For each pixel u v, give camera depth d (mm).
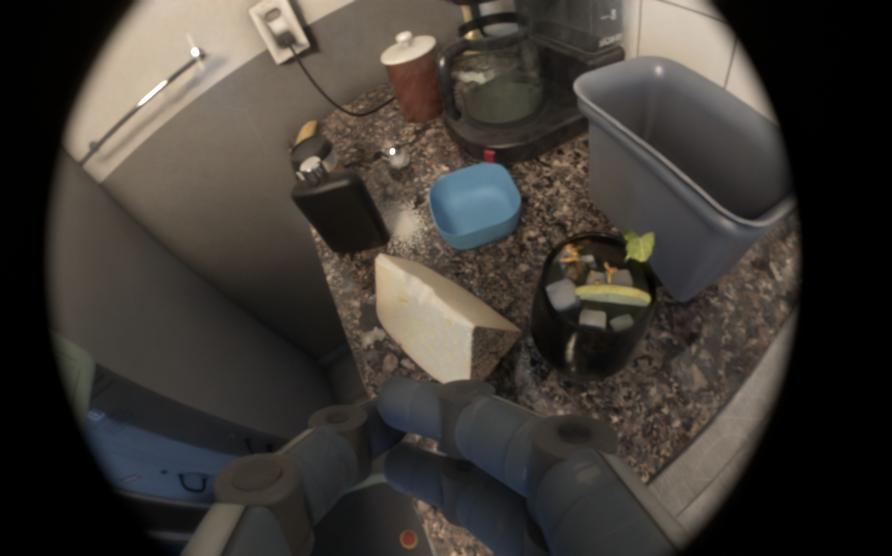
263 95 624
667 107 276
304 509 61
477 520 69
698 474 182
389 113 623
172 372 541
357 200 354
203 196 694
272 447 794
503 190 389
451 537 219
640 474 202
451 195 409
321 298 1097
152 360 504
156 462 609
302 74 635
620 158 265
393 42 675
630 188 270
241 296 932
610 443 51
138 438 526
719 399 206
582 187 376
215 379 661
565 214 361
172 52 479
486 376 265
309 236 916
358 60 669
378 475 816
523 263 343
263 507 51
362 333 355
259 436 726
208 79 548
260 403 779
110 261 501
